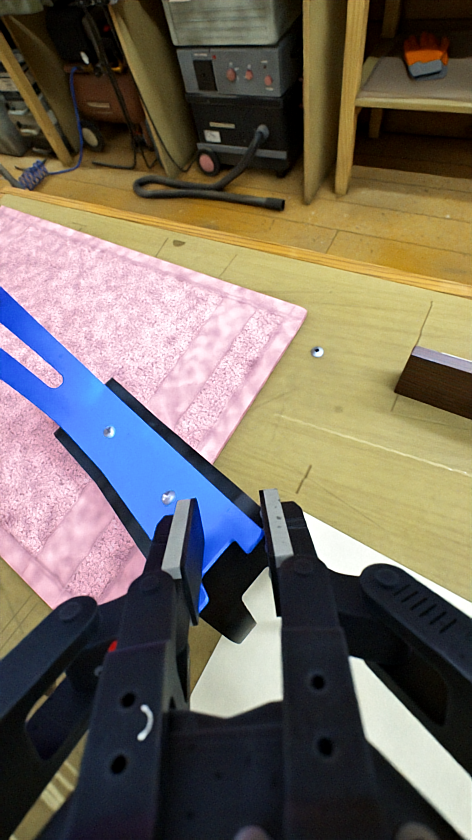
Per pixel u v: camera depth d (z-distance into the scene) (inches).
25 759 2.77
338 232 52.45
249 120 53.23
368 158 57.61
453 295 8.79
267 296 9.72
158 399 9.08
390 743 5.69
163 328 10.00
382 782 2.03
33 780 2.84
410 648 3.32
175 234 11.75
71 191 71.08
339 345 8.84
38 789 2.88
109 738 2.21
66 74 68.99
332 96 48.78
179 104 60.26
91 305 10.96
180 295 10.38
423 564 6.62
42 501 8.56
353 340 8.82
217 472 6.44
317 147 50.71
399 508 7.08
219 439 8.29
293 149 56.82
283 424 8.29
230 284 10.17
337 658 2.48
